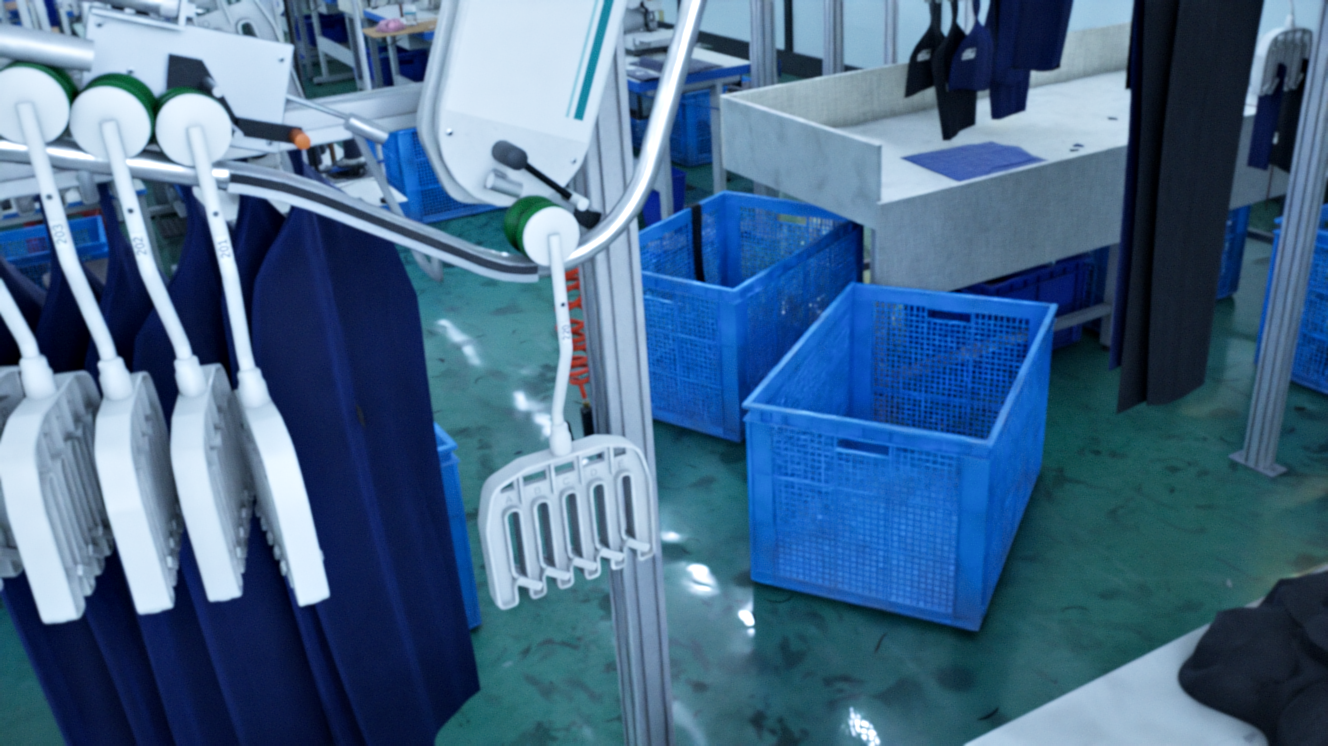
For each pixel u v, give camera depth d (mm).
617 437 1293
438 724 1900
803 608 2836
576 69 1141
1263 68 3072
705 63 5016
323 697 1660
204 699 1620
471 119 1108
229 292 983
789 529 2817
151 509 989
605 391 1524
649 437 1573
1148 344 2629
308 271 1472
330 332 1525
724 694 2577
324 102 1240
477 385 4071
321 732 1721
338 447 1565
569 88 1144
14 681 2764
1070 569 2913
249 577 1554
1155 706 1390
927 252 3386
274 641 1610
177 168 954
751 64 4999
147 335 1365
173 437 989
